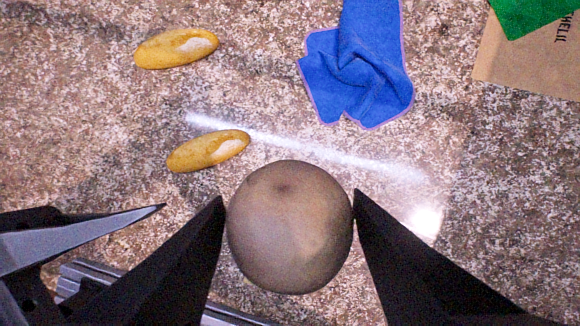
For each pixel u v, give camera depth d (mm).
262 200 86
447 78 395
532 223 393
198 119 444
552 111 381
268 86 427
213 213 93
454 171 402
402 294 67
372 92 372
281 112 427
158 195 461
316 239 81
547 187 387
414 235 72
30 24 471
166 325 66
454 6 388
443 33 392
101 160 470
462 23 388
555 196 387
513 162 391
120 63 455
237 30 428
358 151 417
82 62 463
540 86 379
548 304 396
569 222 386
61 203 485
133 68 453
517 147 389
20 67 479
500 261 401
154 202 463
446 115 398
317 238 81
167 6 439
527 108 384
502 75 384
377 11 393
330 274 89
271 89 427
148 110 454
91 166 473
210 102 440
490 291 53
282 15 418
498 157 393
